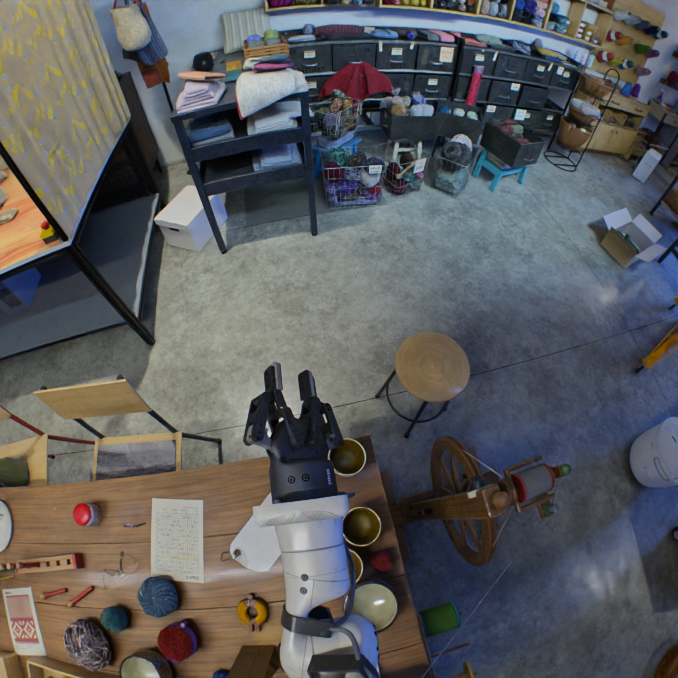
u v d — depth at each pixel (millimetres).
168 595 593
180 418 1609
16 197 1288
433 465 1234
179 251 2178
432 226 2254
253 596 636
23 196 1279
